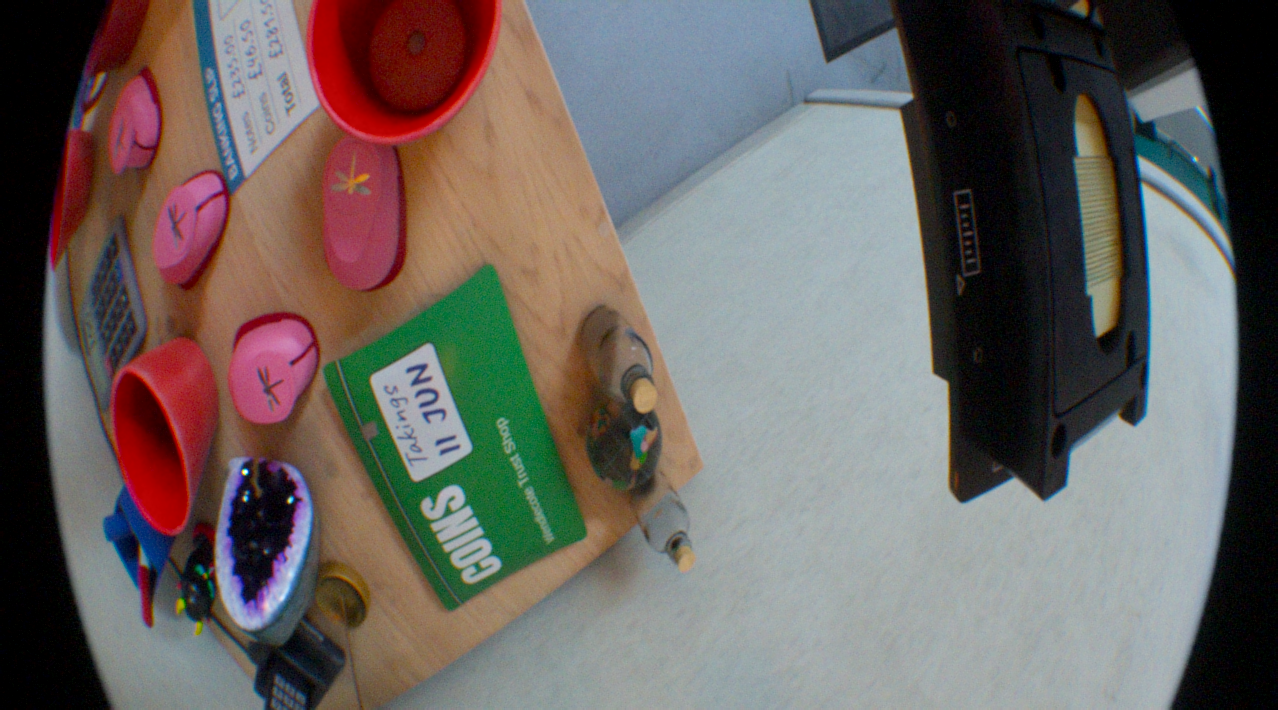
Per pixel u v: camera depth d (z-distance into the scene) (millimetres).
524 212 319
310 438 294
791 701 270
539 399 345
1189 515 89
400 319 303
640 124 1057
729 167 1076
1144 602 113
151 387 147
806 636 300
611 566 435
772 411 479
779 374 513
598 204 338
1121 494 185
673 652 342
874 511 340
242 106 206
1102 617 148
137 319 180
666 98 1062
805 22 1135
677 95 1069
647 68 1023
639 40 996
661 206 1073
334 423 300
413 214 288
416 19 244
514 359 325
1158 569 112
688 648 339
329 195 216
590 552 424
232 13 177
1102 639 138
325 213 219
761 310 615
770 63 1134
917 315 460
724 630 336
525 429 337
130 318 172
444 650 394
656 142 1085
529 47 287
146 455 171
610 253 352
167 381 167
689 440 430
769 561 361
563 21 921
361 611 338
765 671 296
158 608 194
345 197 221
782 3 1094
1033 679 171
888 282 524
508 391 324
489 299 307
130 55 104
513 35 280
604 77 994
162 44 137
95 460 137
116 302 156
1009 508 264
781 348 541
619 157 1062
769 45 1117
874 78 1278
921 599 268
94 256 129
